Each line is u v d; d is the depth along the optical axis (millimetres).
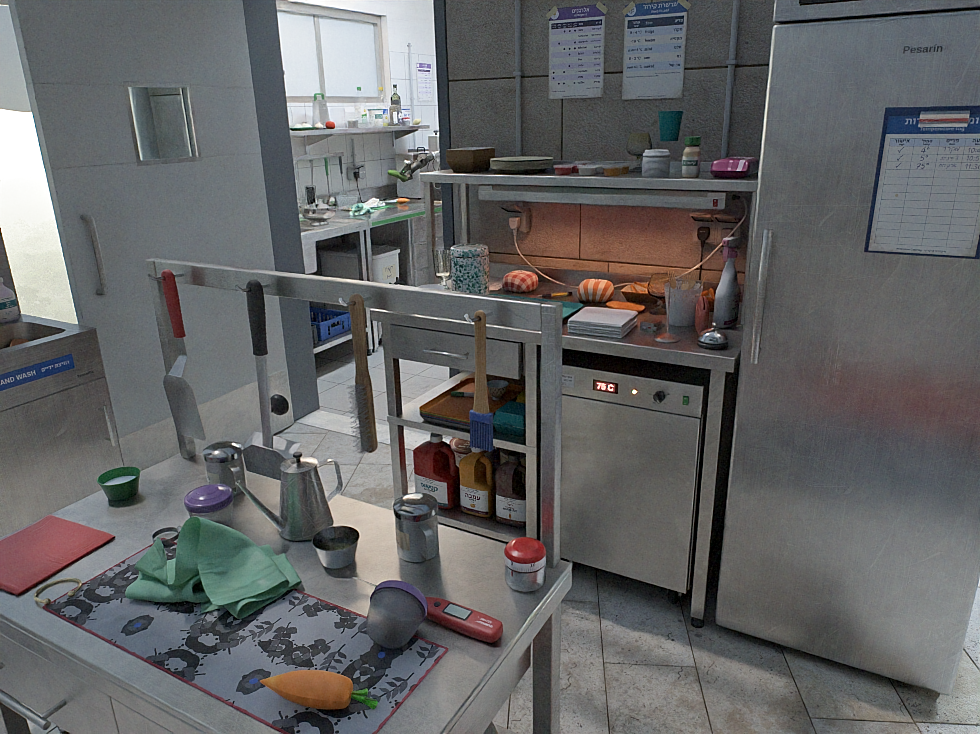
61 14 2509
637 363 2205
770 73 1690
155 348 3024
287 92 4928
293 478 1194
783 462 1951
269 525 1264
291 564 1153
